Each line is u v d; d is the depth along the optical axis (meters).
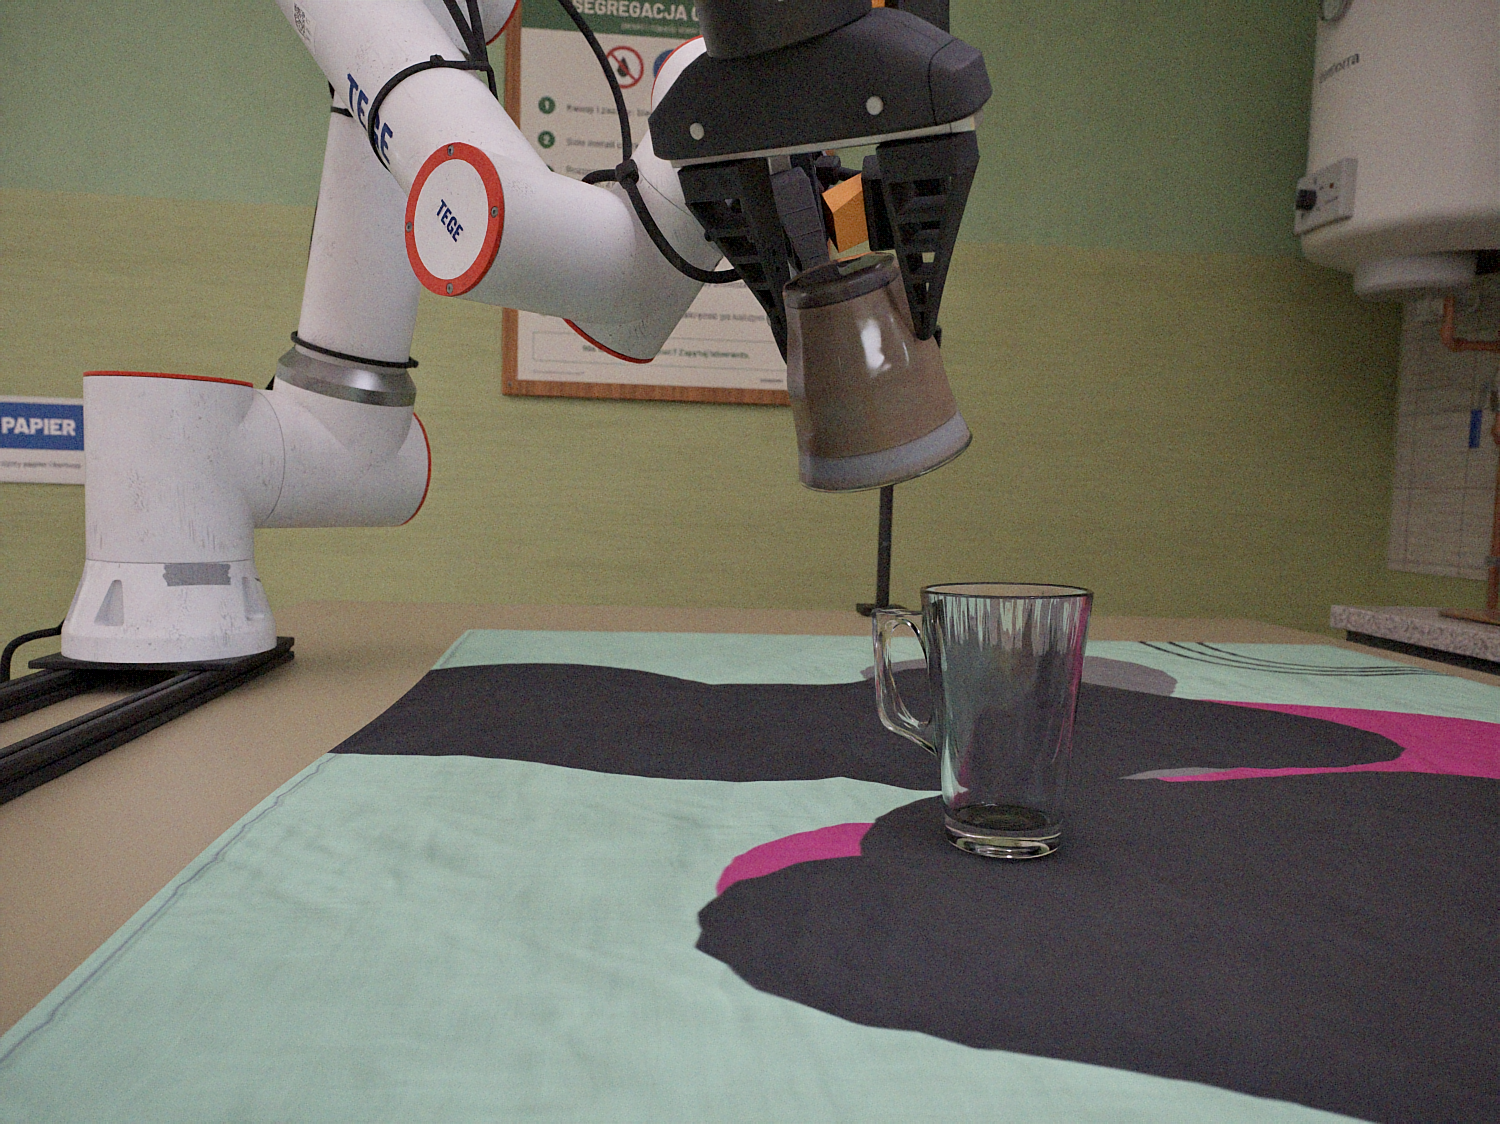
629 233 0.643
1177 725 0.826
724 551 2.242
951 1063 0.330
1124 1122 0.303
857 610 1.507
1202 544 2.334
